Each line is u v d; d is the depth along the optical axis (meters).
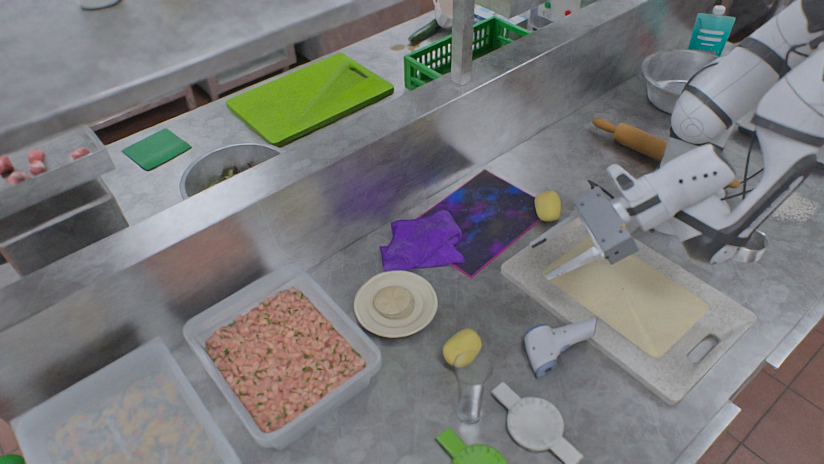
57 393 1.104
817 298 1.285
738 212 1.020
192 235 1.111
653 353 1.172
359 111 1.837
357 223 1.412
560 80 1.661
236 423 1.117
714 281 1.325
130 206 1.556
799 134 0.935
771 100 0.961
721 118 1.145
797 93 0.925
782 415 1.946
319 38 3.210
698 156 1.018
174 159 1.692
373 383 1.169
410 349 1.221
